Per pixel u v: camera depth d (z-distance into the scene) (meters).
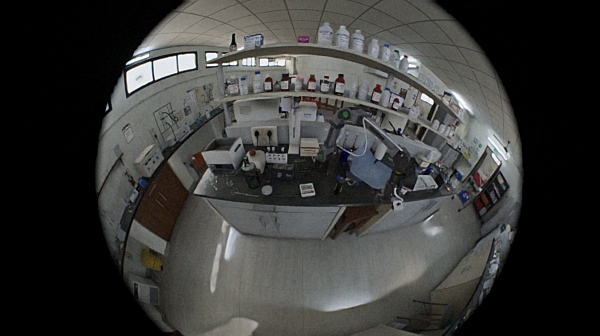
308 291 0.843
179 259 0.697
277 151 0.875
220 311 0.474
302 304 0.737
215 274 0.776
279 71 5.052
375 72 2.272
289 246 1.171
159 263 0.441
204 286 0.620
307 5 0.472
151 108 0.518
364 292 0.809
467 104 0.990
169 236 0.811
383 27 0.629
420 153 1.007
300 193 0.636
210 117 1.748
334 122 0.504
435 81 1.322
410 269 0.901
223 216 0.842
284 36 1.678
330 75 4.172
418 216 1.088
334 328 0.525
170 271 0.505
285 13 0.655
